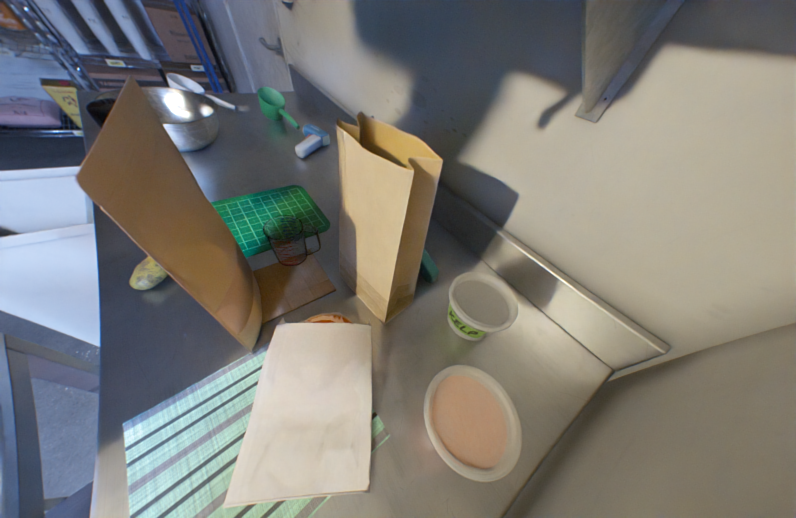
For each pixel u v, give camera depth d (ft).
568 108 1.260
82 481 3.193
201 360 1.288
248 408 1.167
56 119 6.713
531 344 1.534
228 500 0.982
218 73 7.682
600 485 0.908
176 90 2.559
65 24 6.001
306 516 0.974
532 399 1.330
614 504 0.807
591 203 1.322
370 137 1.112
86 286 2.948
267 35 4.221
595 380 1.437
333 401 1.153
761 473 0.636
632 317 1.381
